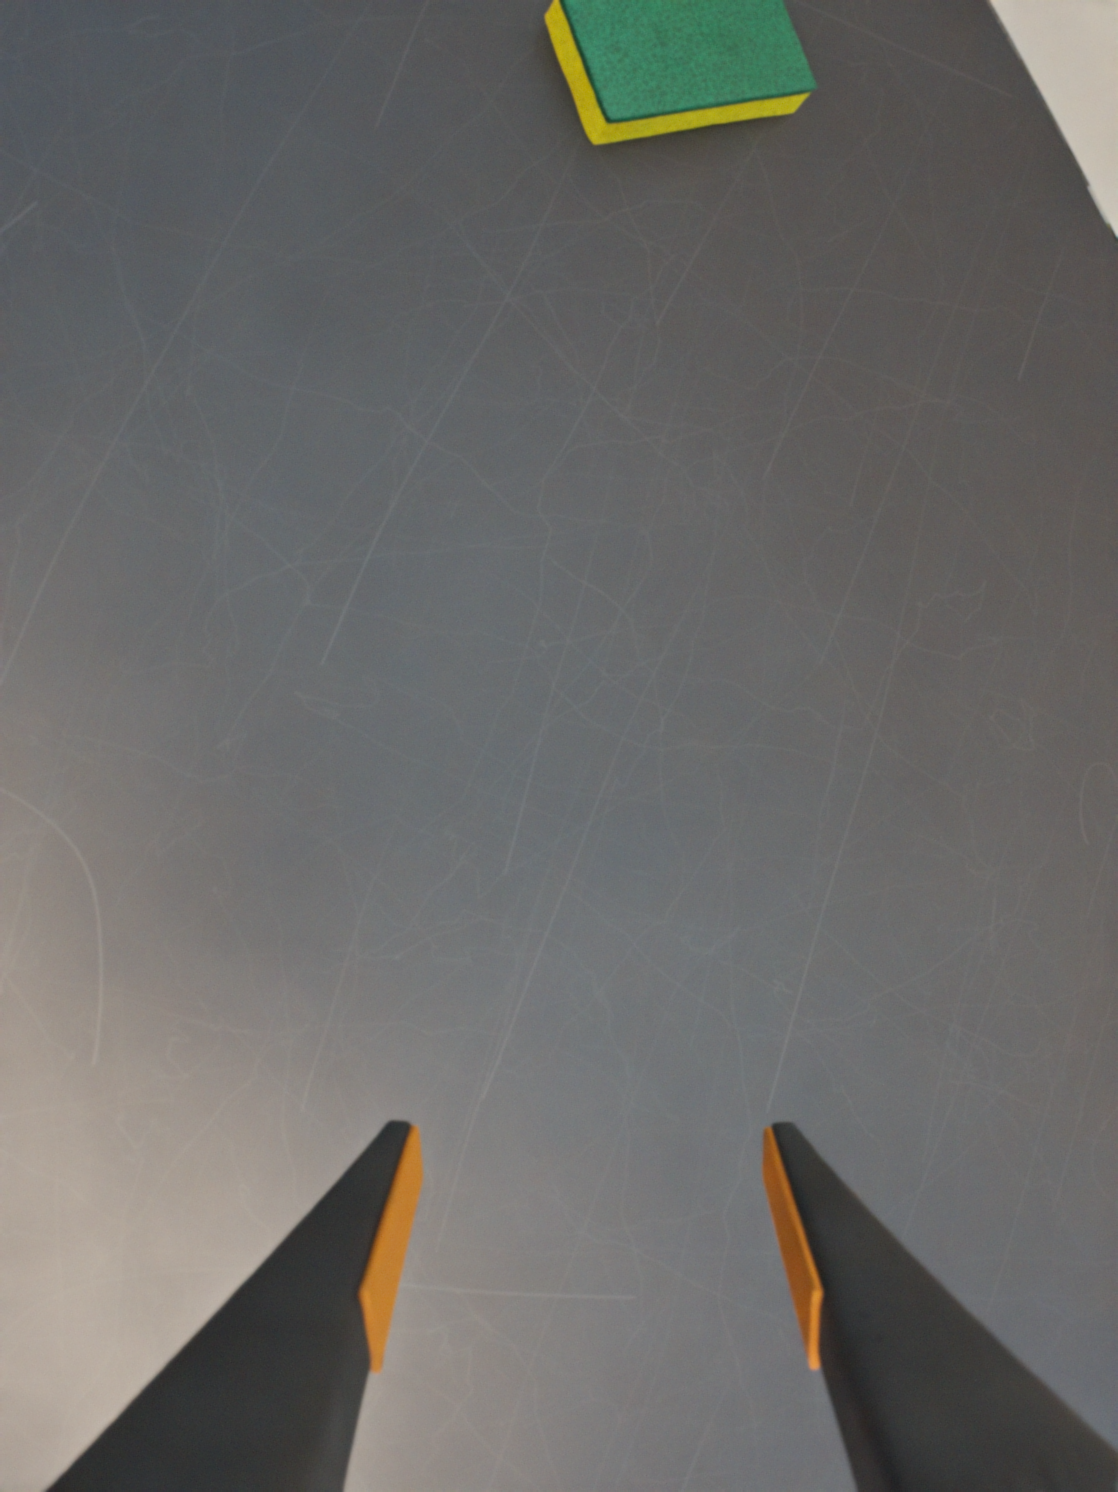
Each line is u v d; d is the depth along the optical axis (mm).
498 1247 356
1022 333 470
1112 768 477
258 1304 115
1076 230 485
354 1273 127
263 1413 96
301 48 349
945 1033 436
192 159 333
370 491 357
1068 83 467
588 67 371
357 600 354
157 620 326
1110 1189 467
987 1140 442
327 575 350
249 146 342
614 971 383
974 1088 441
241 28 340
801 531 423
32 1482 272
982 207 465
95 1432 286
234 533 338
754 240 420
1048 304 476
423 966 355
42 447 312
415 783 359
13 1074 294
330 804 346
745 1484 386
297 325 348
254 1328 111
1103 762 475
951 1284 431
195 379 334
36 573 310
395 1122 169
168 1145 313
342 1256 129
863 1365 119
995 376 463
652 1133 384
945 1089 435
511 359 379
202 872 327
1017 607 461
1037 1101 453
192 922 324
